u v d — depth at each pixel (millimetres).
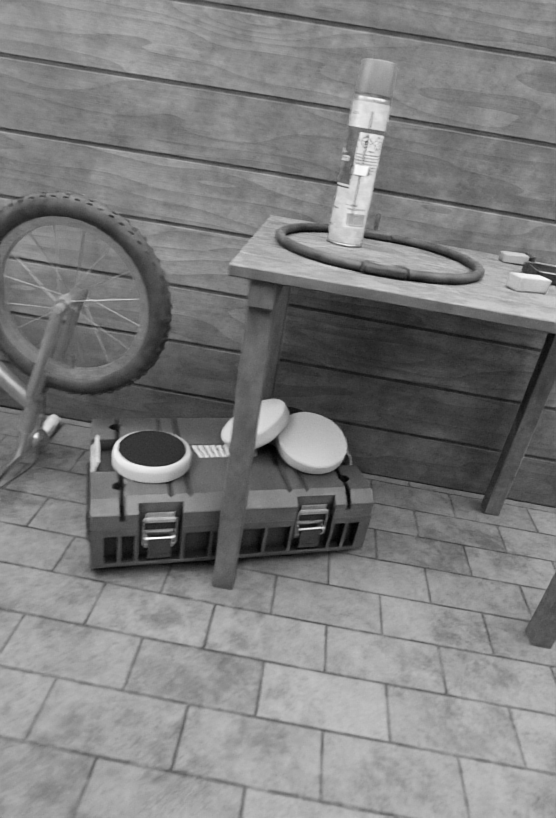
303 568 1167
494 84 1083
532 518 1453
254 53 1101
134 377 1132
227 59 1111
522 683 990
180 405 1488
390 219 1219
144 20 1094
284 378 1421
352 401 1430
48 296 1385
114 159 1220
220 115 1159
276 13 1067
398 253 1029
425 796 793
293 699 898
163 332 1081
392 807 774
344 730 864
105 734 803
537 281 889
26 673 867
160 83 1142
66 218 1002
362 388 1411
